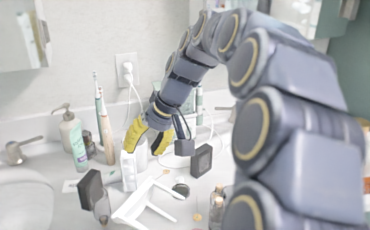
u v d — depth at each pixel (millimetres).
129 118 1054
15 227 908
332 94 181
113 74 983
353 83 1119
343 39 1131
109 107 1010
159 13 938
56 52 895
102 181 813
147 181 738
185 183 837
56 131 989
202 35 336
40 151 958
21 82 902
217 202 647
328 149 156
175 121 467
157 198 789
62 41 886
